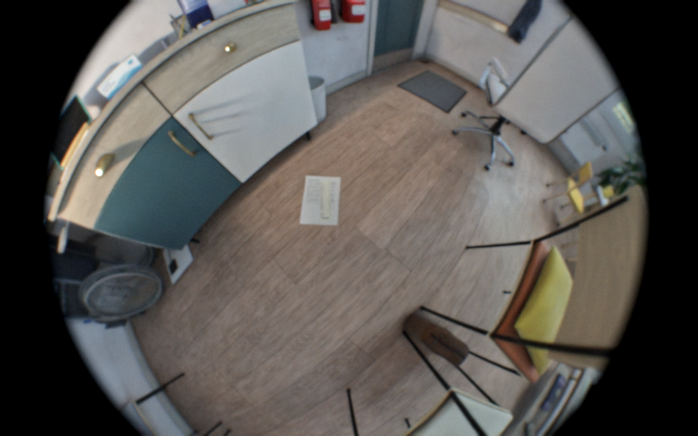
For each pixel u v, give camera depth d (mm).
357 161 991
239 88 444
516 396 380
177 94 283
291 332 672
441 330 485
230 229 855
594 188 677
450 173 962
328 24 617
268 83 516
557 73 229
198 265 776
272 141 768
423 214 869
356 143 1047
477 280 730
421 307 694
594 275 96
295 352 635
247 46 339
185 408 368
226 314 687
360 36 924
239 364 586
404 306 711
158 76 197
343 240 830
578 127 627
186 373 502
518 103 507
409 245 814
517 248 773
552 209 859
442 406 223
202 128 411
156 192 404
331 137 1065
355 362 618
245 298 725
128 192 292
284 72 525
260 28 313
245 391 521
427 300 715
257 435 387
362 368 605
